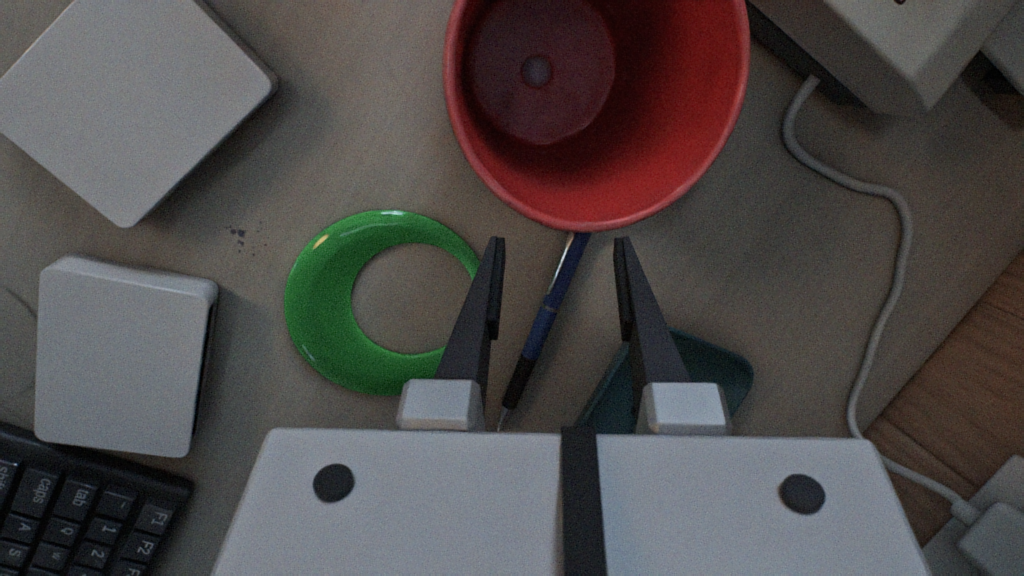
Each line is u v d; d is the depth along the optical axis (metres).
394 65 0.278
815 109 0.325
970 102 0.341
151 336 0.282
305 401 0.335
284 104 0.275
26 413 0.307
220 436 0.333
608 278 0.341
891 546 0.084
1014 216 0.378
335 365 0.321
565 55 0.282
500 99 0.284
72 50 0.232
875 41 0.233
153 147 0.251
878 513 0.087
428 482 0.094
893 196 0.349
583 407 0.372
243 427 0.334
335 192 0.295
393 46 0.274
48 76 0.234
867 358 0.395
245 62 0.246
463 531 0.088
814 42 0.262
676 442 0.098
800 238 0.355
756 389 0.392
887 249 0.369
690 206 0.333
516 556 0.085
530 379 0.357
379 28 0.270
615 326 0.354
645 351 0.126
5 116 0.236
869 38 0.232
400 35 0.273
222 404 0.326
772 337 0.379
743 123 0.320
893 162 0.347
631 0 0.252
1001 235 0.382
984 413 0.371
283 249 0.300
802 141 0.331
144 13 0.232
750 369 0.365
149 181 0.256
